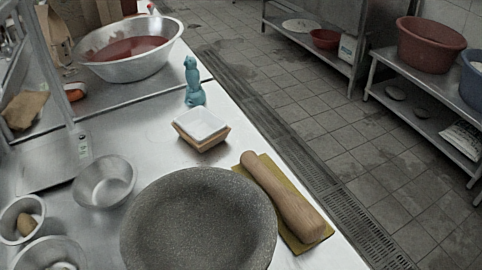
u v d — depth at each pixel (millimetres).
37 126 793
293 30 2866
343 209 1566
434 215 1494
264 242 381
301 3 2424
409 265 1290
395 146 1921
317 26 2962
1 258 472
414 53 1751
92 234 534
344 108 2241
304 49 3003
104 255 502
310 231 478
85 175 599
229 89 2449
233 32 3355
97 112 837
